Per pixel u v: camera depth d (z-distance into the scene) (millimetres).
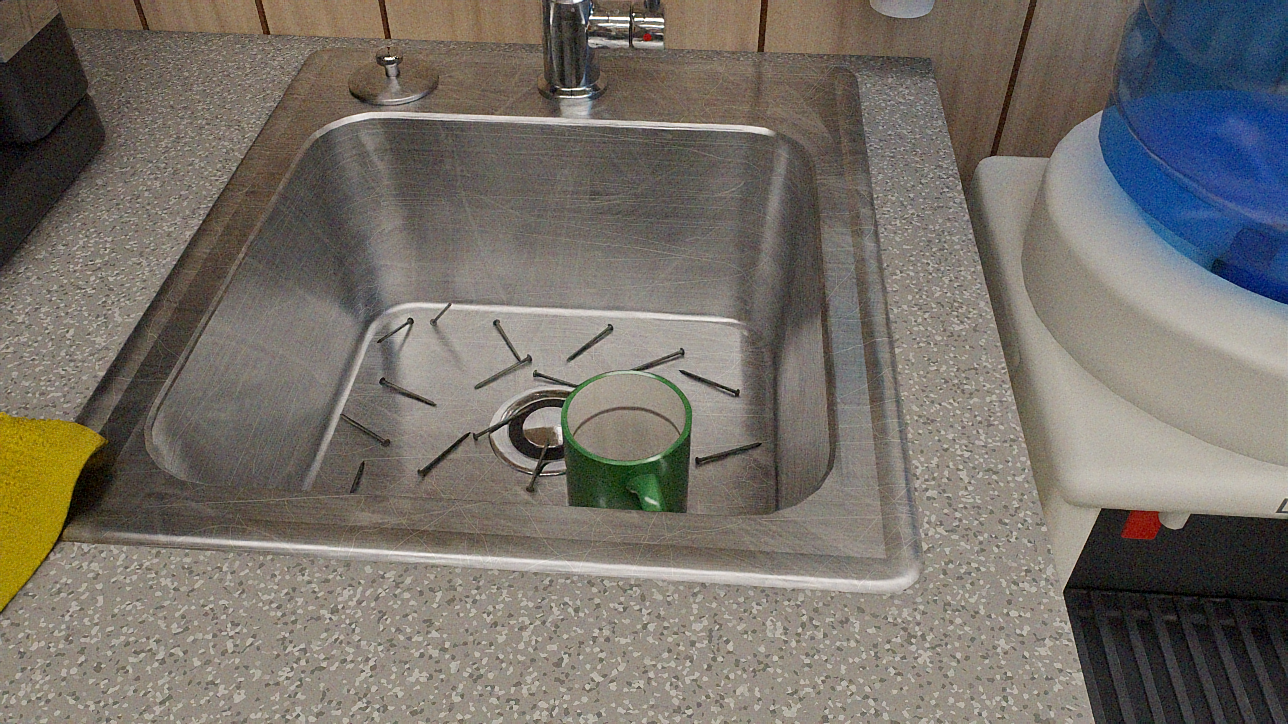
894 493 516
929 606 474
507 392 813
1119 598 782
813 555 491
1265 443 555
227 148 750
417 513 510
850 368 582
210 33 878
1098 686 759
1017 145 895
